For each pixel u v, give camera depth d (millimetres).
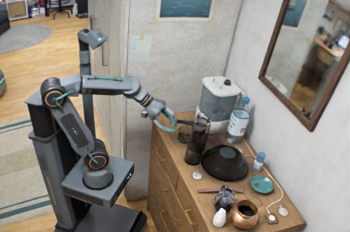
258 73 1392
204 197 1327
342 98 989
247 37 1373
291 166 1374
